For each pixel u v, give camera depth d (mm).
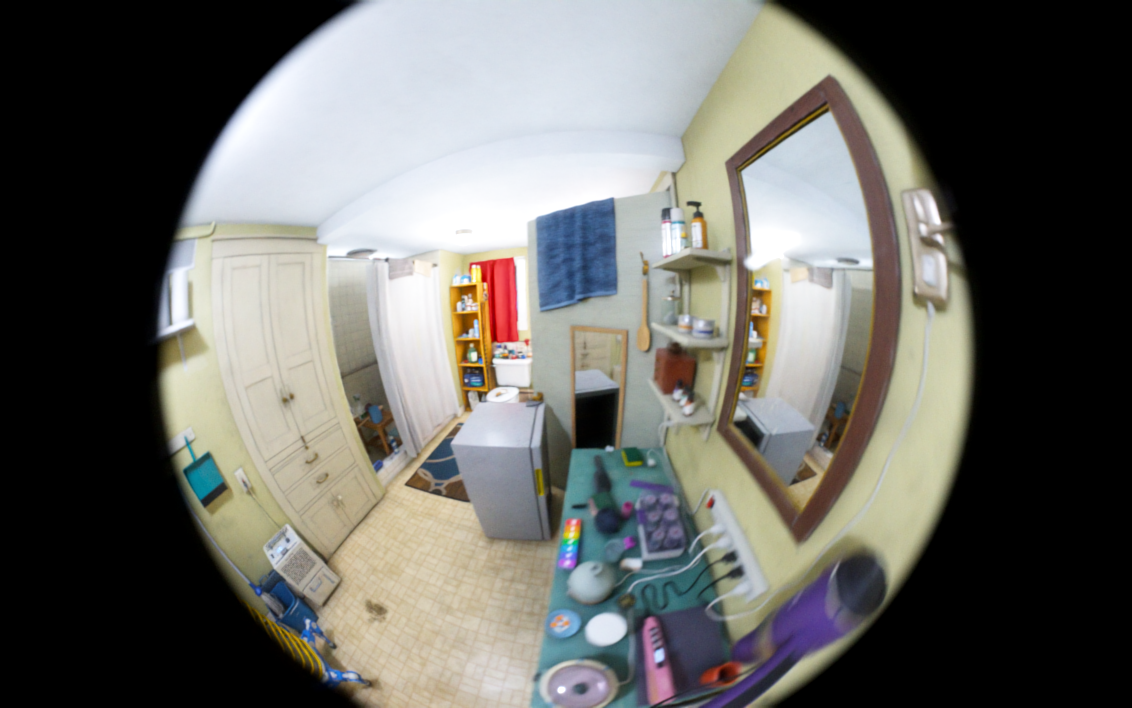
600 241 1071
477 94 366
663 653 166
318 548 546
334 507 848
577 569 404
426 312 2309
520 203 1379
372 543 905
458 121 477
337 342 1744
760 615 139
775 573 180
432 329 2479
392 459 1703
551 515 1471
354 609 354
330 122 194
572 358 1352
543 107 476
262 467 388
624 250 1036
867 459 99
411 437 1900
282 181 253
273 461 484
